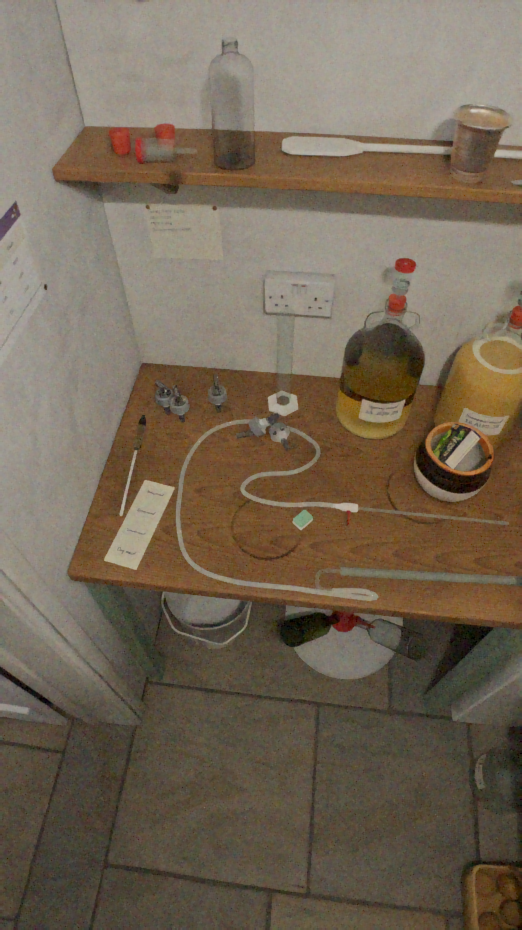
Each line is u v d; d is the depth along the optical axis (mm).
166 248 1105
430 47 775
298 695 1687
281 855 1433
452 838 1449
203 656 1763
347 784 1535
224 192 998
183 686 1709
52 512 956
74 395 1004
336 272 1109
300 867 1415
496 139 731
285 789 1530
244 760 1577
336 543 1062
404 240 1033
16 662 1095
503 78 794
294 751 1590
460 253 1040
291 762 1572
